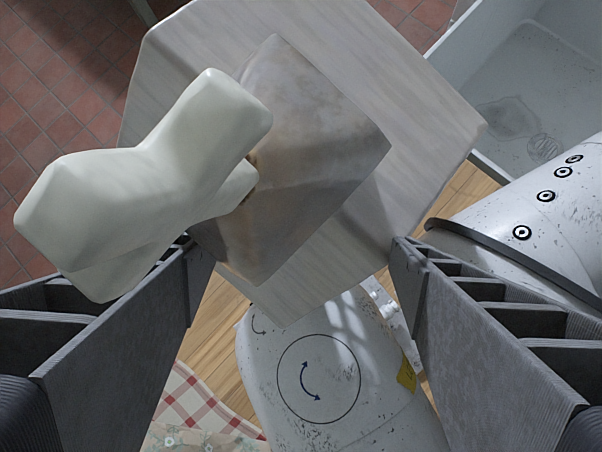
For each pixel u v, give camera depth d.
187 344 0.520
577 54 0.917
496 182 0.525
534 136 0.880
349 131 0.066
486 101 0.914
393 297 0.505
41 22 1.883
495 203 0.196
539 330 0.059
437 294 0.071
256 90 0.060
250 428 0.485
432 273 0.074
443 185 0.118
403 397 0.191
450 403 0.062
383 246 0.106
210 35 0.105
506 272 0.173
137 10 1.676
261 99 0.058
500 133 0.892
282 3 0.115
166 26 0.101
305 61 0.071
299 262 0.123
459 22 0.623
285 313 0.144
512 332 0.059
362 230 0.106
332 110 0.067
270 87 0.061
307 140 0.059
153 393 0.063
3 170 1.700
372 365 0.192
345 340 0.193
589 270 0.168
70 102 1.744
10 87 1.808
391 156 0.114
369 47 0.121
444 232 0.202
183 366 0.512
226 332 0.518
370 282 0.502
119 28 1.814
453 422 0.061
